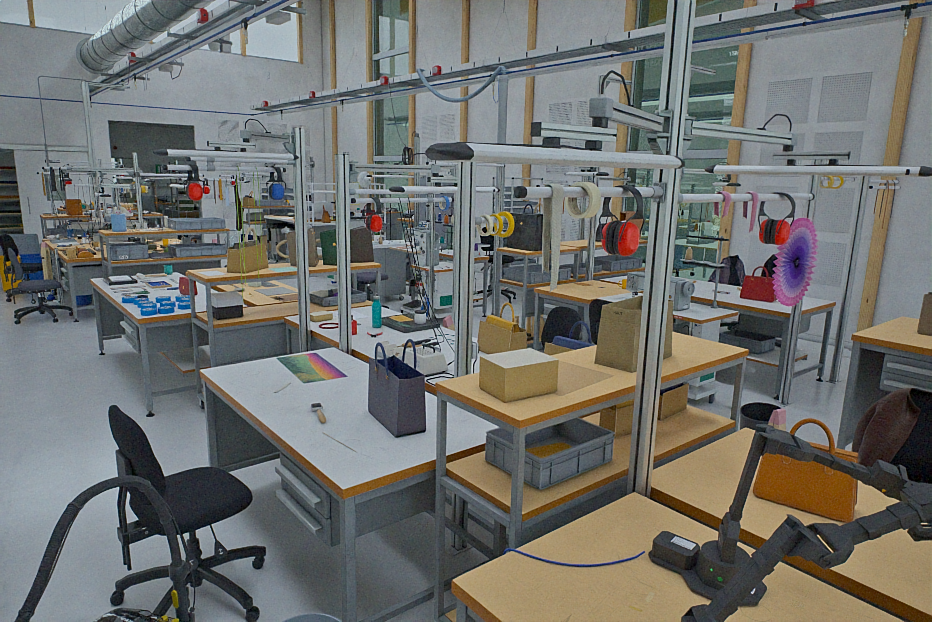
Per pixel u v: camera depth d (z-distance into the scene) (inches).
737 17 217.66
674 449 99.31
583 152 54.78
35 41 477.98
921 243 250.63
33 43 477.45
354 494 85.38
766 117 292.14
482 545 111.66
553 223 65.19
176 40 293.25
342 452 95.09
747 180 302.64
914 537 55.24
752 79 295.12
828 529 49.14
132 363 234.01
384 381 103.52
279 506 136.34
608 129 58.05
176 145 714.42
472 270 110.46
